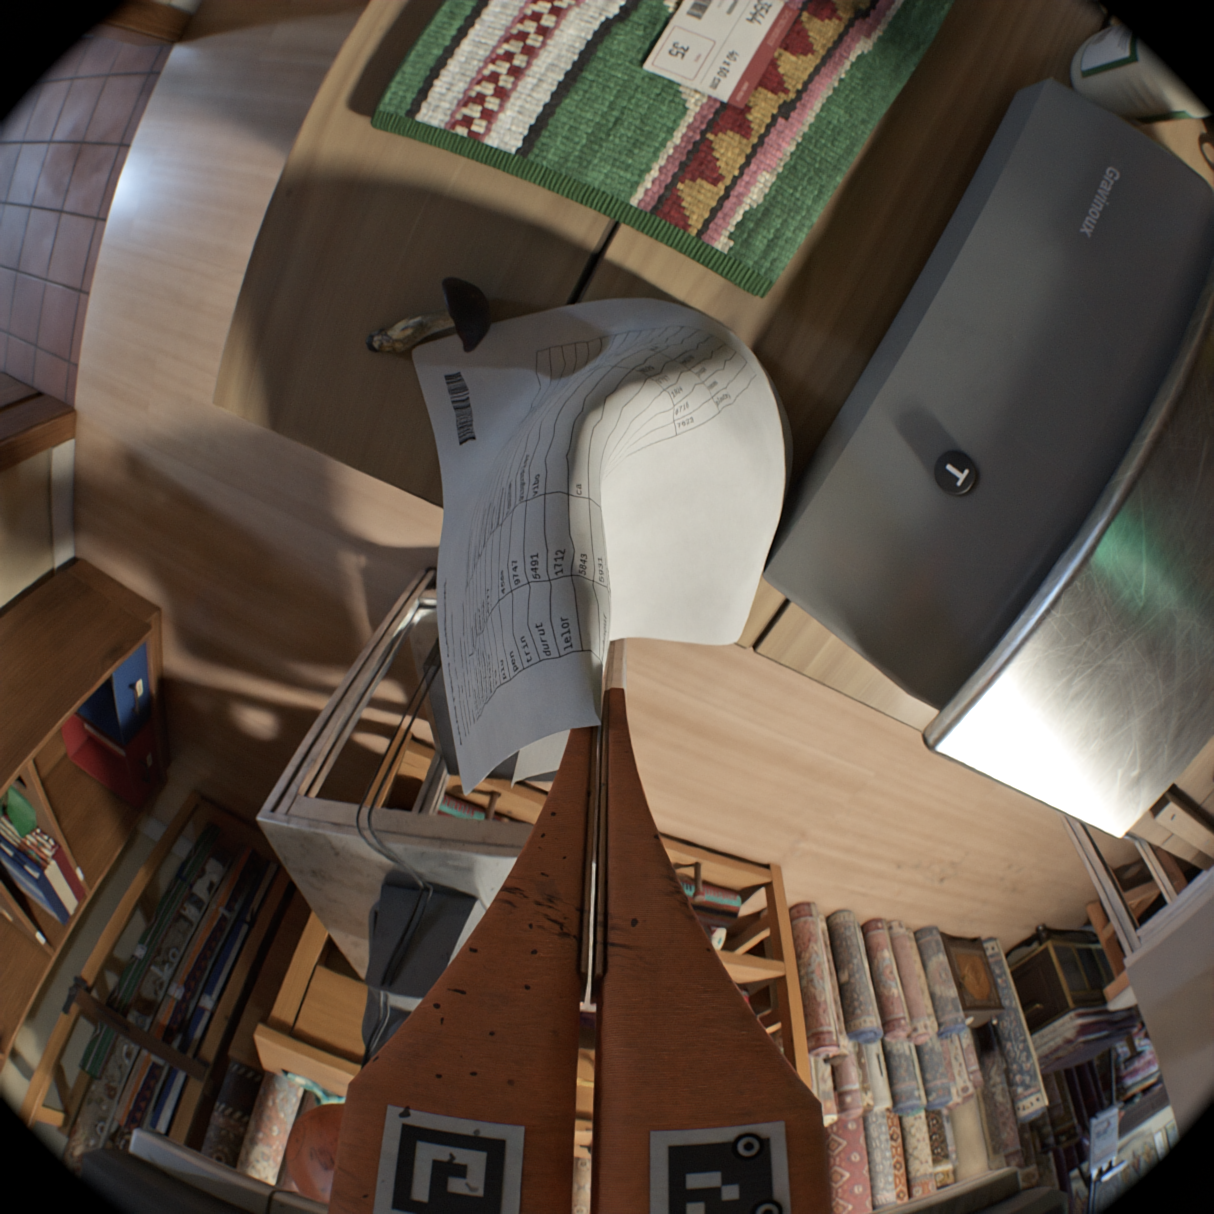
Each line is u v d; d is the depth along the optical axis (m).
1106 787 0.236
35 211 0.736
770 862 1.678
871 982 1.792
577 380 0.181
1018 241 0.164
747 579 0.249
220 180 0.800
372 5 0.156
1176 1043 0.490
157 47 0.570
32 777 0.818
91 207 0.774
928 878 1.735
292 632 1.348
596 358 0.241
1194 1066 0.413
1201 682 0.199
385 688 1.413
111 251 0.847
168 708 1.544
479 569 0.176
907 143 0.186
